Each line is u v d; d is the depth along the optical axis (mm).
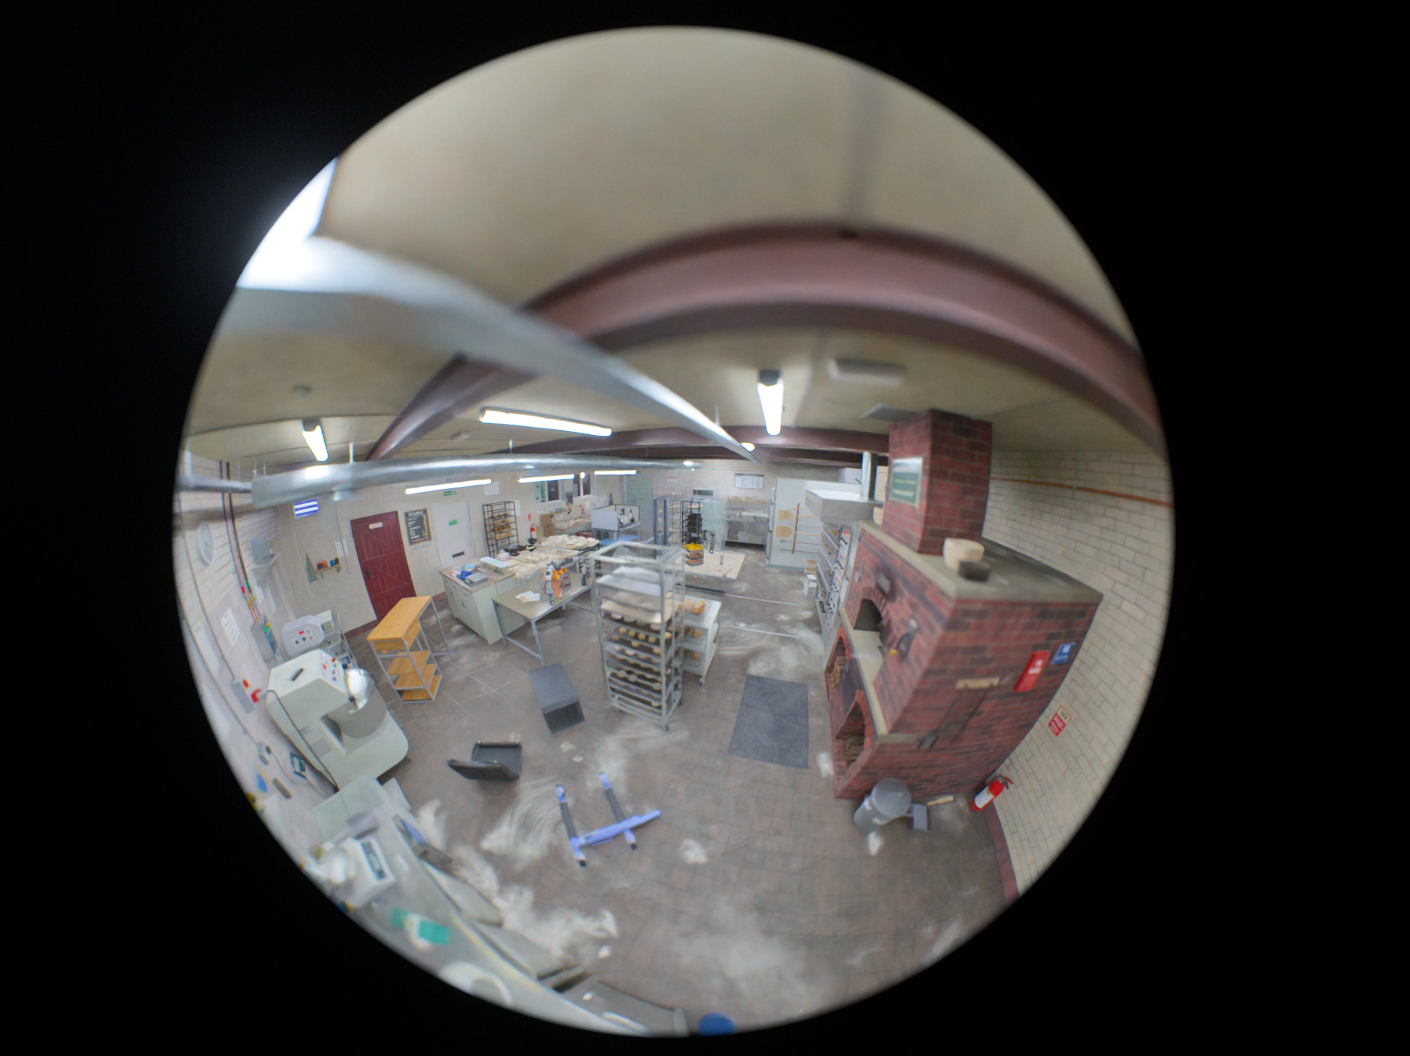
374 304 123
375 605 2882
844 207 181
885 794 919
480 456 2059
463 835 779
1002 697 658
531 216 230
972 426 932
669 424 2779
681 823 1263
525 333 332
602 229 303
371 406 813
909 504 1396
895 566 1523
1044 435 591
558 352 429
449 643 3024
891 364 728
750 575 6173
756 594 5188
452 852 605
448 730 1678
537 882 646
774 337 757
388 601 3146
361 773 657
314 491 725
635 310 467
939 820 653
